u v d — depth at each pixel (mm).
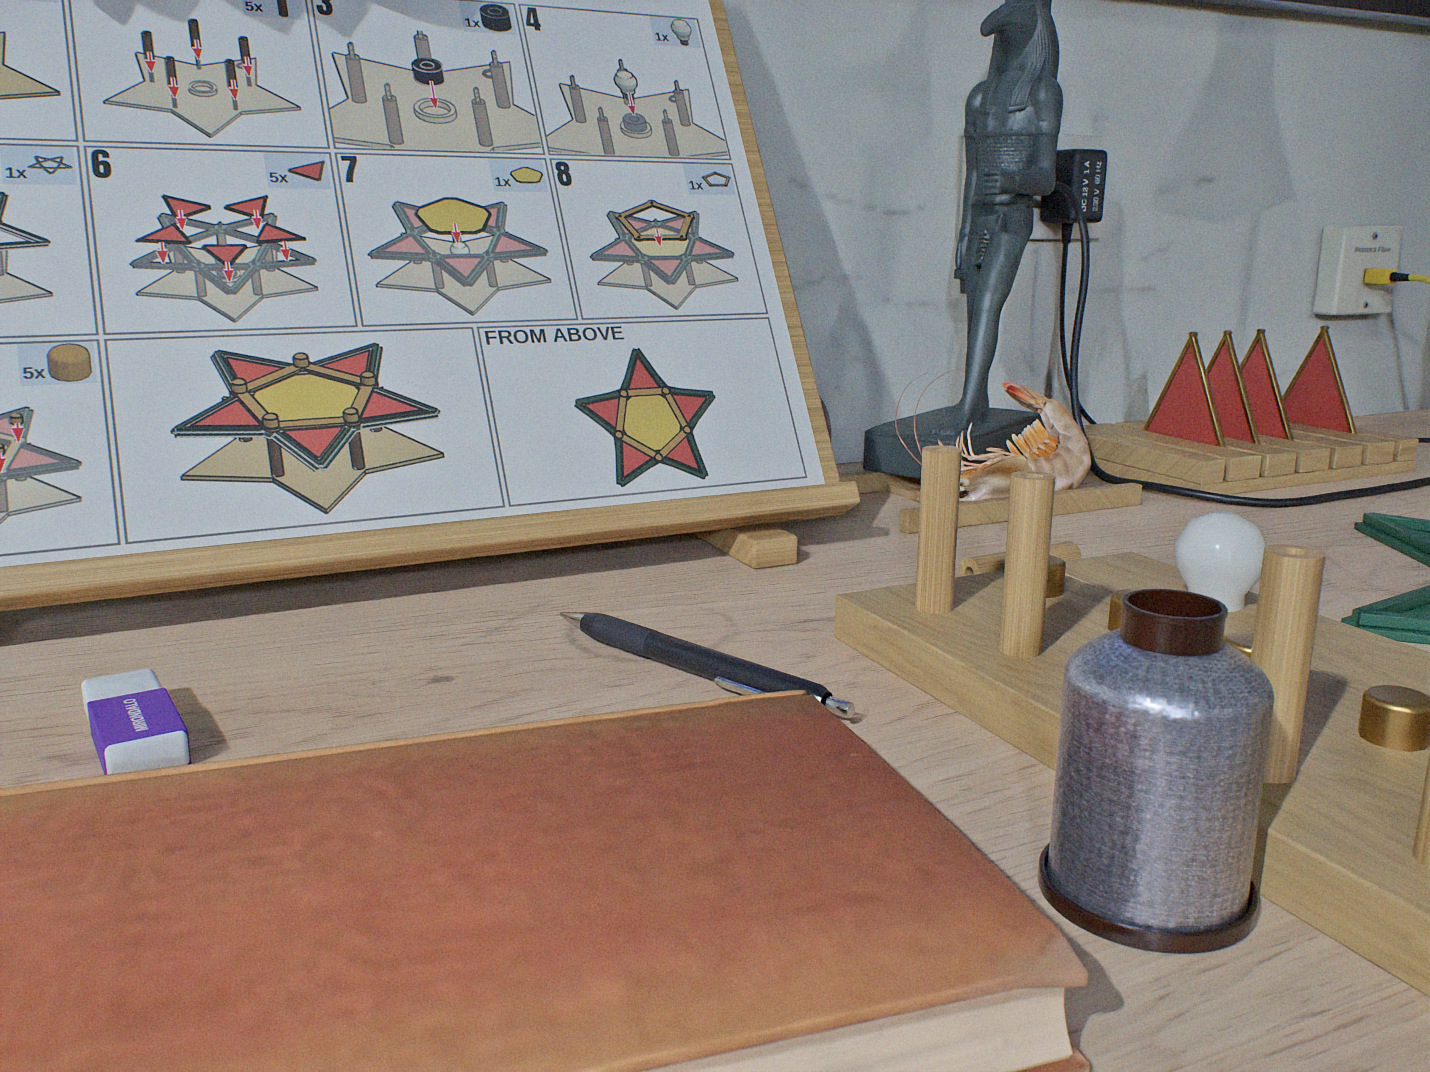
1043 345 868
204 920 230
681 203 606
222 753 363
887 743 373
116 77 514
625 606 503
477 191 564
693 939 226
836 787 285
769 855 255
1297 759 310
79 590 441
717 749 306
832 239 774
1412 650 404
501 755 303
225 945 222
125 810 274
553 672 429
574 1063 193
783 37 728
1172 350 923
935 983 214
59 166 494
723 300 599
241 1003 206
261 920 230
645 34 628
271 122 535
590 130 598
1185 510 675
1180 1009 248
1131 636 269
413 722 386
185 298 498
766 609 500
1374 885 261
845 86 753
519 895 239
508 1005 207
